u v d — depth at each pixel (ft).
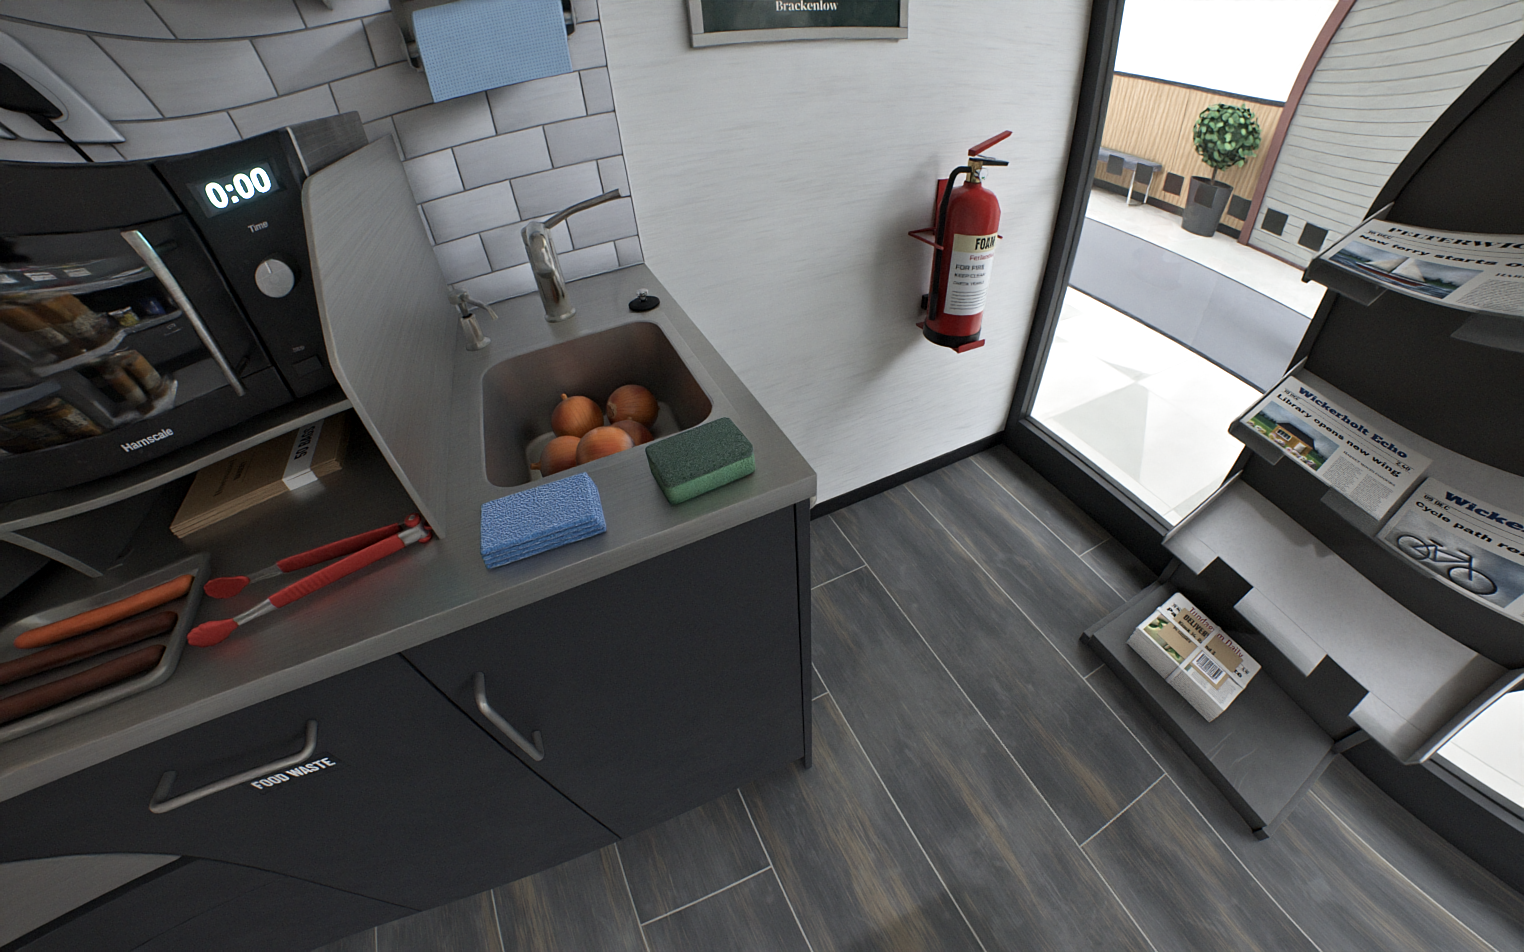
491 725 1.884
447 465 1.873
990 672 4.331
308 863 1.955
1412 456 2.185
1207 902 2.796
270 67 1.801
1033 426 6.018
